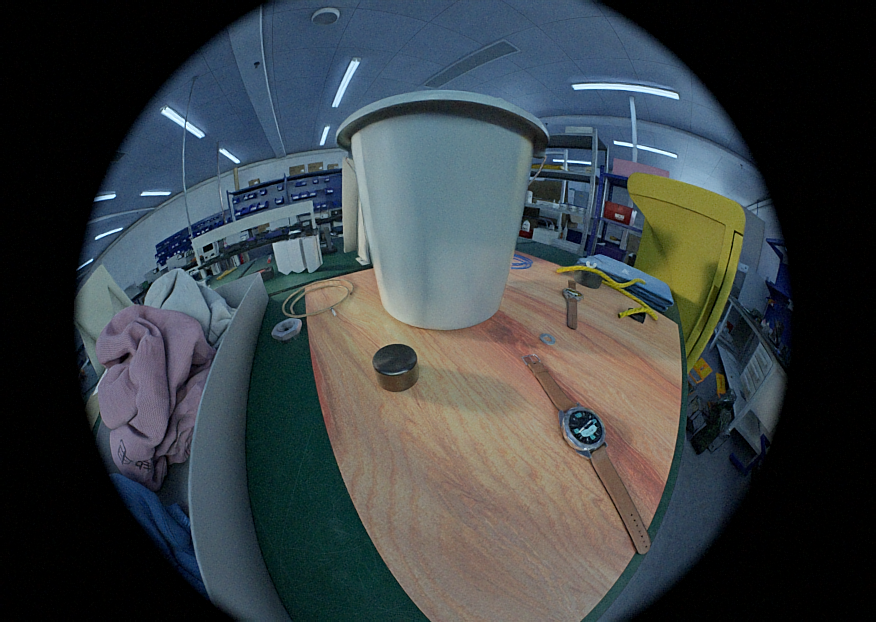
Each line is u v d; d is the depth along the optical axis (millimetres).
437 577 62
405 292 249
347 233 576
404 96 103
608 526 66
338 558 68
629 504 72
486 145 142
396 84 1509
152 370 62
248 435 135
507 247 230
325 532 83
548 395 184
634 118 781
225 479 71
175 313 117
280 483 106
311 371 218
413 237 201
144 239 1473
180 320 120
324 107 1752
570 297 366
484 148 144
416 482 124
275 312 338
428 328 276
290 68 657
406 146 145
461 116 123
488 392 196
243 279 336
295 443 141
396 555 76
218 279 599
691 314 466
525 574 56
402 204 182
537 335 273
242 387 165
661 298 336
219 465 74
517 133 142
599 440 125
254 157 2645
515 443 147
